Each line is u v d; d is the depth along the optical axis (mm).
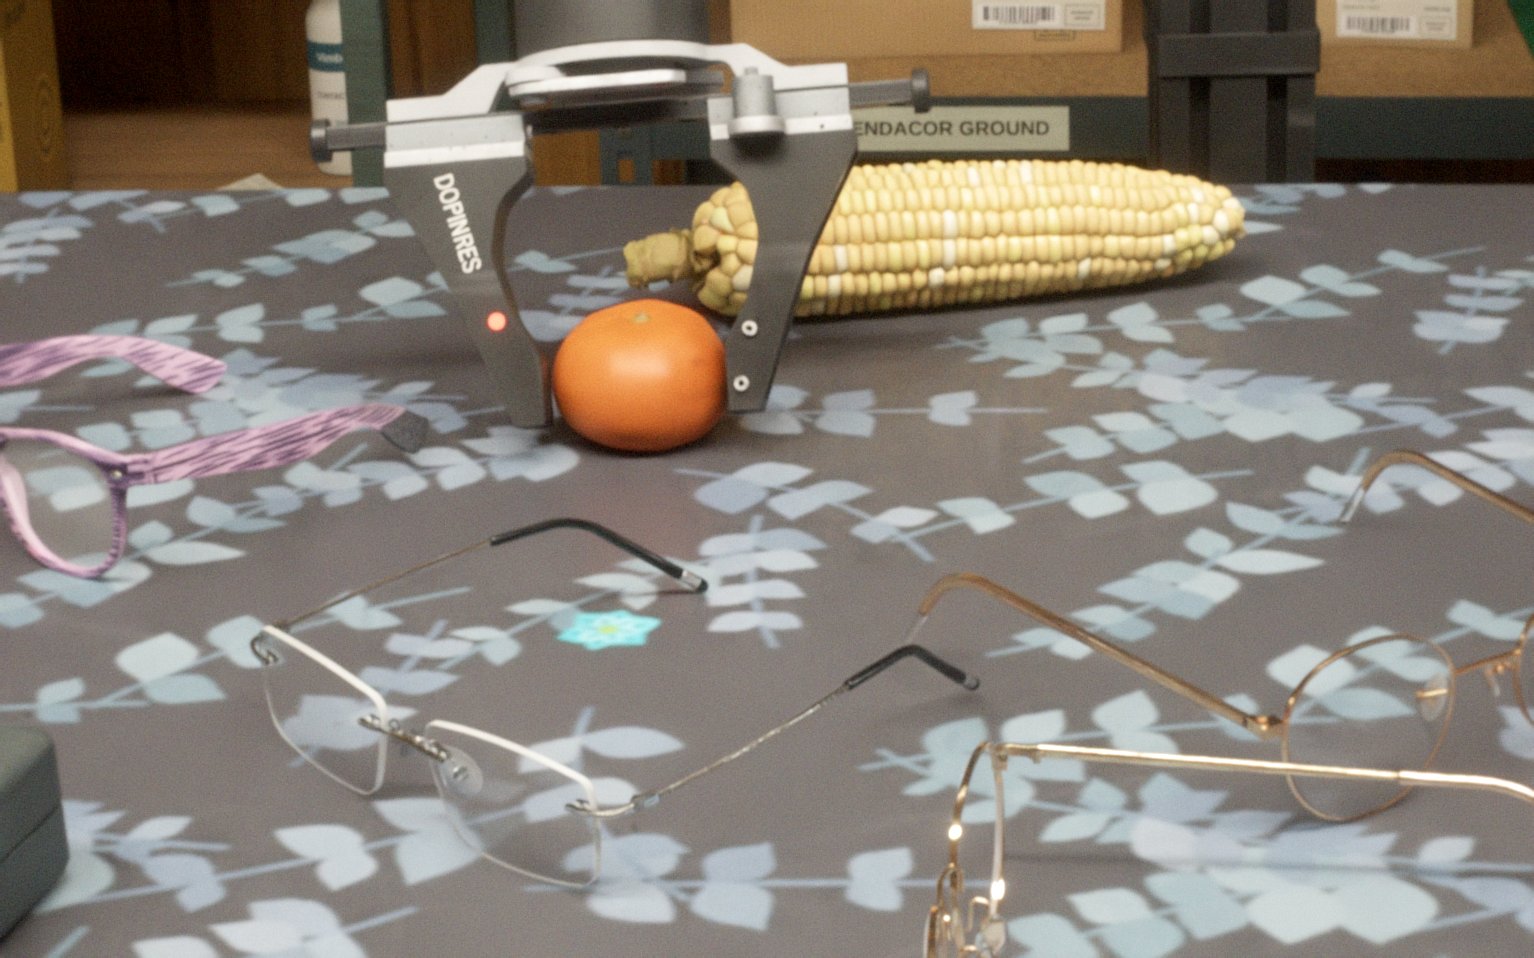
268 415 1028
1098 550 907
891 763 794
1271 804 766
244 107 2676
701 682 839
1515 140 2223
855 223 1068
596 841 729
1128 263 1090
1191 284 1109
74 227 1218
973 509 937
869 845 756
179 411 1034
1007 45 2341
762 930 722
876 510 939
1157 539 912
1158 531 917
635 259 1080
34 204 1248
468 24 2730
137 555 929
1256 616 863
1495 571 883
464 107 981
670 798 781
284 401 1039
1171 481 950
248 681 849
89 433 1019
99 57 2775
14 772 722
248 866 757
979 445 982
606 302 1114
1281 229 1161
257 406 1035
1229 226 1097
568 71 965
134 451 1004
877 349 1062
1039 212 1077
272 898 743
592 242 1175
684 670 846
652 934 722
